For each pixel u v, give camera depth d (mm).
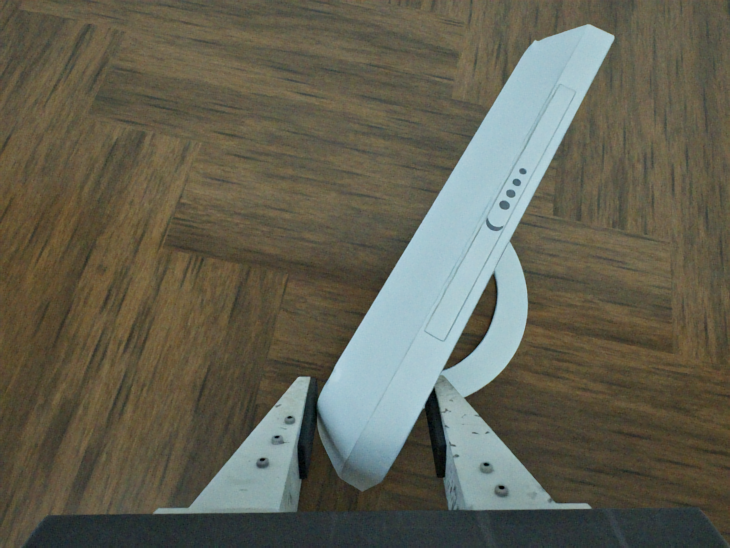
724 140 295
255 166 266
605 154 285
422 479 218
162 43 290
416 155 276
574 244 264
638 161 285
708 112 301
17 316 230
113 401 220
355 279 248
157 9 298
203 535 76
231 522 78
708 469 228
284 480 113
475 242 154
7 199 250
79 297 235
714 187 283
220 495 108
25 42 283
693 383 242
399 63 297
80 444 213
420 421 227
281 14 304
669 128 295
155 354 229
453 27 310
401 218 262
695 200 279
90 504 206
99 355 227
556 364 240
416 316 146
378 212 262
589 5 325
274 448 124
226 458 215
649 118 296
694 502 223
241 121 275
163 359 228
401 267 158
